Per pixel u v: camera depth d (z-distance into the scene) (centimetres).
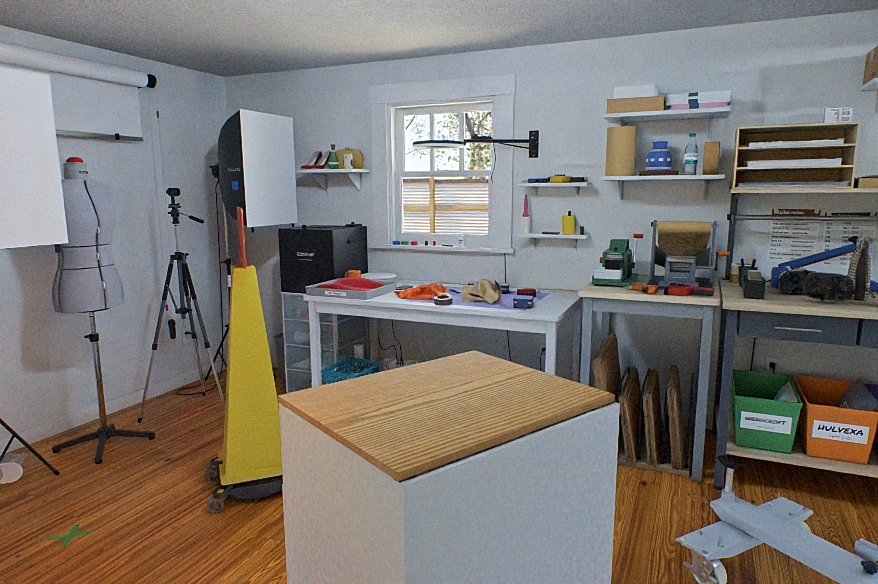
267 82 427.3
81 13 282.3
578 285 360.7
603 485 171.6
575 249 357.6
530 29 313.5
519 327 300.3
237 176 364.5
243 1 264.6
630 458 295.0
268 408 264.7
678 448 284.7
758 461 303.0
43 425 334.1
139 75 358.4
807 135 298.8
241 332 258.4
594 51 336.0
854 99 292.0
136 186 379.6
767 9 281.8
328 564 158.3
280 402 171.7
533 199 363.4
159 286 400.6
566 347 369.9
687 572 216.2
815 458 266.1
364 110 399.8
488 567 145.0
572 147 349.2
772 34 301.1
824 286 251.6
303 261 384.6
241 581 212.6
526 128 358.2
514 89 355.2
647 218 338.8
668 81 323.3
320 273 380.7
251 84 433.2
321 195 424.3
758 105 308.4
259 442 264.1
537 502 153.6
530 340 378.7
